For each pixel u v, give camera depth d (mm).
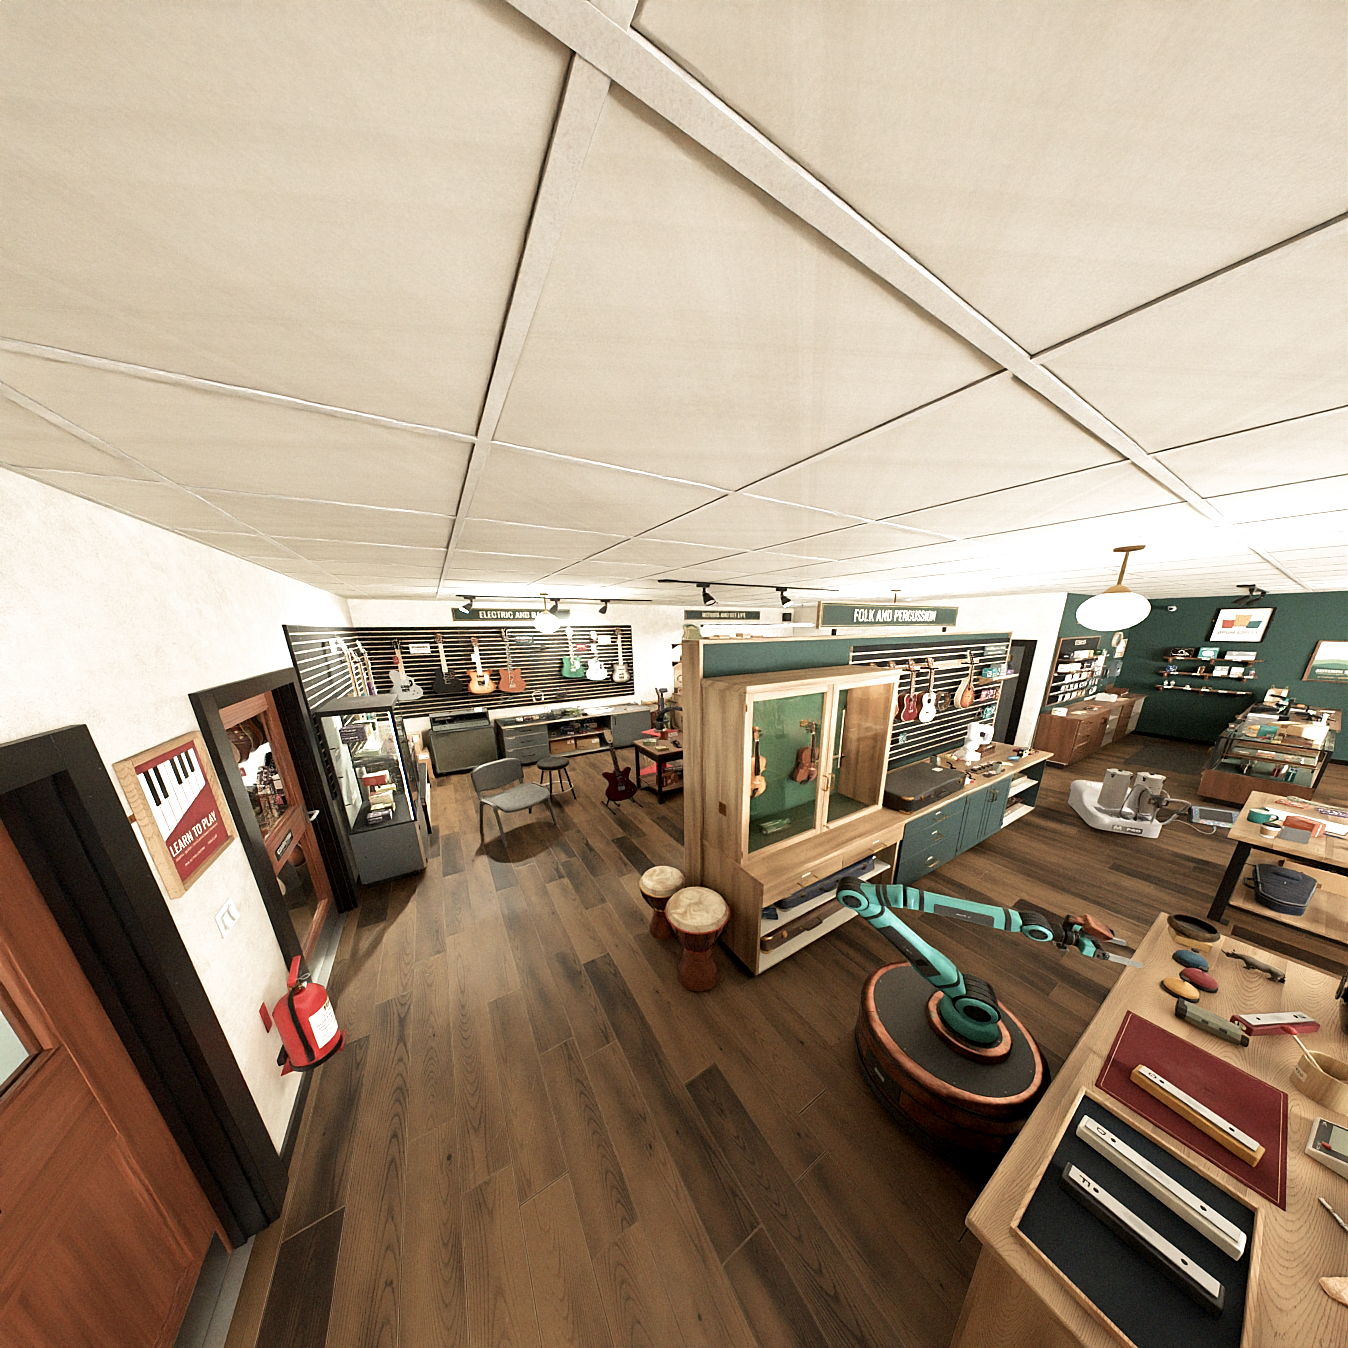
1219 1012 1246
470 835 3618
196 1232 1085
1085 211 351
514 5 229
